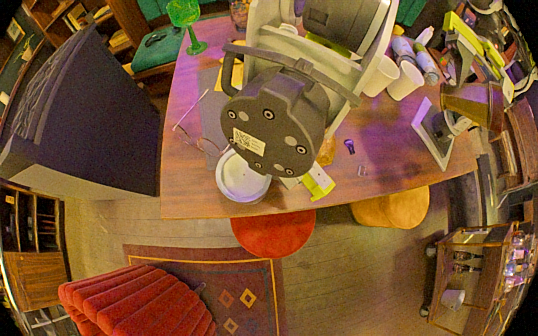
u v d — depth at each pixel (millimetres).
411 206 641
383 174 370
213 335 642
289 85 74
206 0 886
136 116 895
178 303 587
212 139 386
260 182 275
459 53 96
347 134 393
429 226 1032
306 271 988
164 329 394
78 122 443
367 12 60
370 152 383
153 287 573
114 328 251
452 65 611
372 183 365
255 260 1003
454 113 286
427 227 1031
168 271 967
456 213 977
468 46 77
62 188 557
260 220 635
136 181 875
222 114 99
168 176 366
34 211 606
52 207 917
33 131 216
